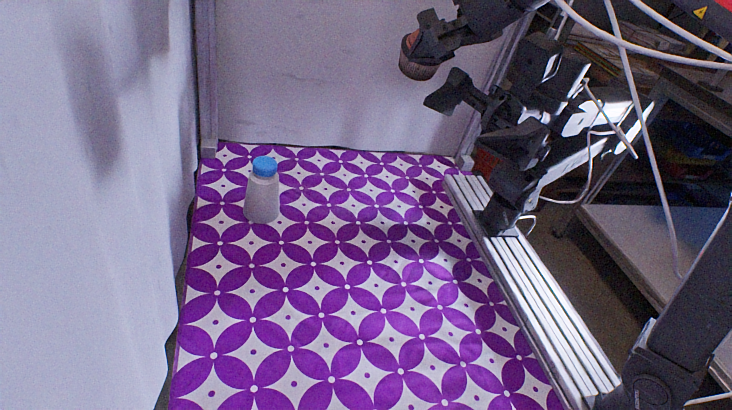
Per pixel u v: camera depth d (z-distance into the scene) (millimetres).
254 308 571
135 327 355
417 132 951
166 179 477
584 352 604
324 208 761
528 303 657
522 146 488
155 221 398
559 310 657
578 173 2177
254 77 773
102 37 232
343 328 579
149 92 352
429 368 562
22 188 153
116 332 273
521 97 524
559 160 714
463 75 532
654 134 2580
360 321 594
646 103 732
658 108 1611
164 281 457
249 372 503
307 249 676
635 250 1730
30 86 153
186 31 597
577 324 643
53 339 189
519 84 528
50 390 187
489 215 757
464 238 786
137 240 328
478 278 713
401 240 742
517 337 636
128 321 333
